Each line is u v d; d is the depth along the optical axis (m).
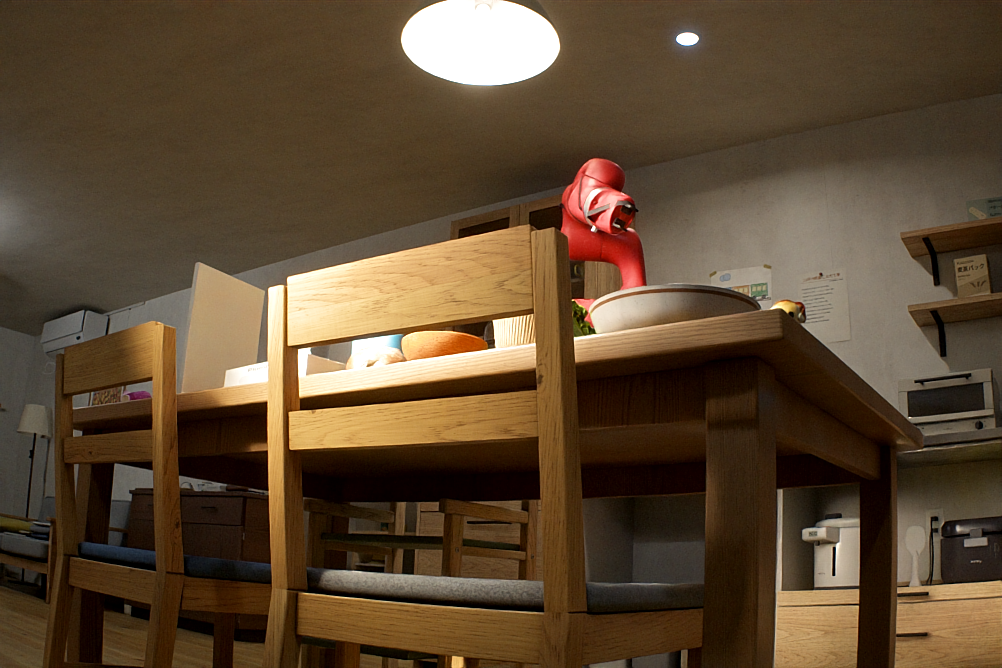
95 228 4.929
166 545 1.220
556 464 0.842
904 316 3.155
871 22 2.782
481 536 3.490
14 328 7.303
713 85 3.300
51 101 3.456
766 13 2.814
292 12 2.924
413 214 4.669
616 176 1.594
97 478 1.657
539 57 1.923
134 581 1.285
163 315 6.133
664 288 1.023
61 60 3.141
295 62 3.246
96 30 2.958
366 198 4.484
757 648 0.831
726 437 0.904
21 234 5.021
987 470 2.818
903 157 3.290
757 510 0.865
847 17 2.775
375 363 1.268
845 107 3.359
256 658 3.610
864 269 3.294
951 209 3.126
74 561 1.429
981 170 3.079
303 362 1.325
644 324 1.043
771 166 3.638
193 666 3.046
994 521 2.430
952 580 2.459
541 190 4.324
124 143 3.878
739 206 3.686
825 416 1.175
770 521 0.890
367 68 3.292
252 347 1.664
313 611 1.006
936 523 2.878
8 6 2.737
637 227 3.963
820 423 1.150
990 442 2.478
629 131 3.705
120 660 2.877
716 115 3.522
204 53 3.164
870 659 1.372
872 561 1.419
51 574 4.822
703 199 3.797
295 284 1.070
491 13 1.920
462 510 1.821
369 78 3.363
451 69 1.973
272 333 1.077
